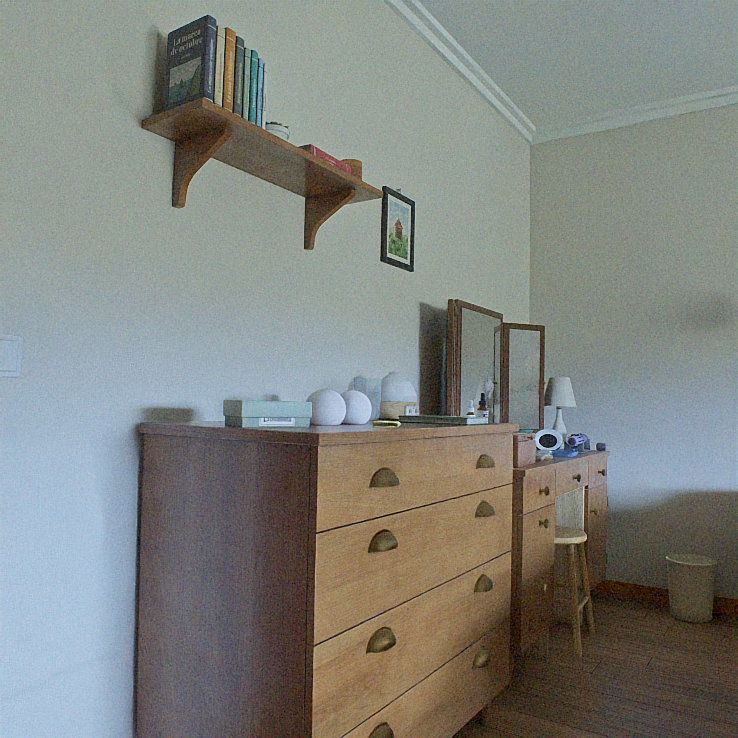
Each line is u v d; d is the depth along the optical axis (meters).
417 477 1.473
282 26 1.880
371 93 2.279
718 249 3.087
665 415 3.184
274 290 1.844
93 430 1.361
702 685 2.194
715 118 3.119
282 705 1.183
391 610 1.373
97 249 1.372
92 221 1.362
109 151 1.397
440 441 1.569
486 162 3.132
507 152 3.367
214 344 1.651
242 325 1.736
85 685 1.332
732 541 2.986
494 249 3.200
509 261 3.367
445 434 1.561
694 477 3.094
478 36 2.699
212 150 1.482
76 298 1.330
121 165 1.422
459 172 2.875
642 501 3.222
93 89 1.363
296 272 1.926
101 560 1.371
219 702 1.274
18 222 1.228
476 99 3.044
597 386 3.379
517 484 2.162
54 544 1.283
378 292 2.304
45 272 1.274
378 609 1.331
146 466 1.438
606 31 2.627
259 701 1.215
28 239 1.245
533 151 3.645
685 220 3.177
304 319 1.956
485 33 2.675
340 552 1.222
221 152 1.606
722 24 2.539
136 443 1.451
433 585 1.533
